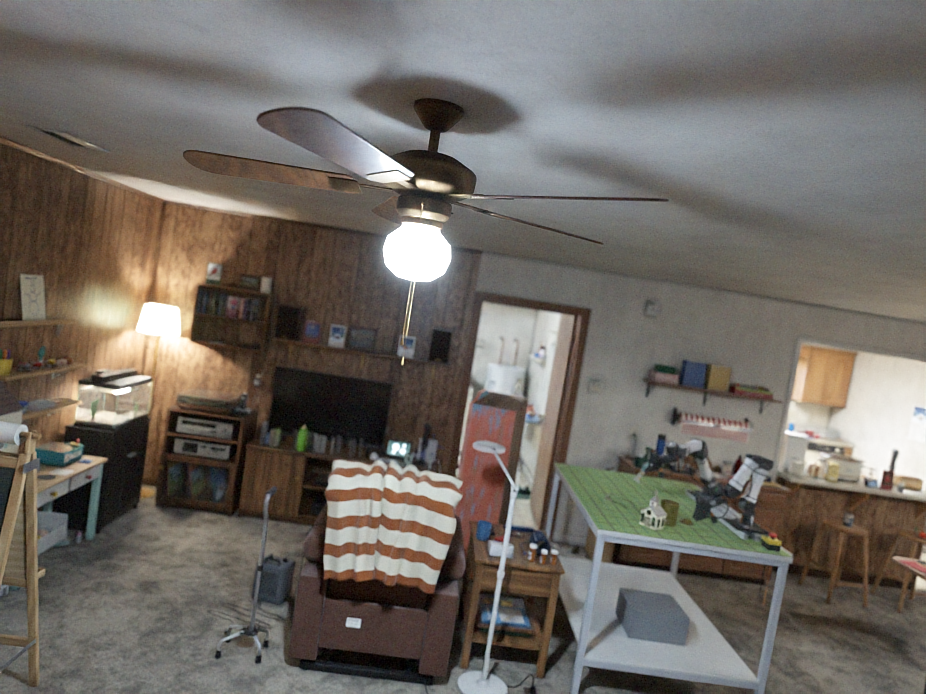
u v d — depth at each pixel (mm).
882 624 4896
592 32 1120
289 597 3886
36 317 3793
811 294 4817
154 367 5148
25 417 3625
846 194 1904
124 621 3352
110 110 2312
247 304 5234
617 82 1327
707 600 4838
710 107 1384
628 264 4729
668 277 5229
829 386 8813
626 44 1146
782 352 5605
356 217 4441
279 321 5206
